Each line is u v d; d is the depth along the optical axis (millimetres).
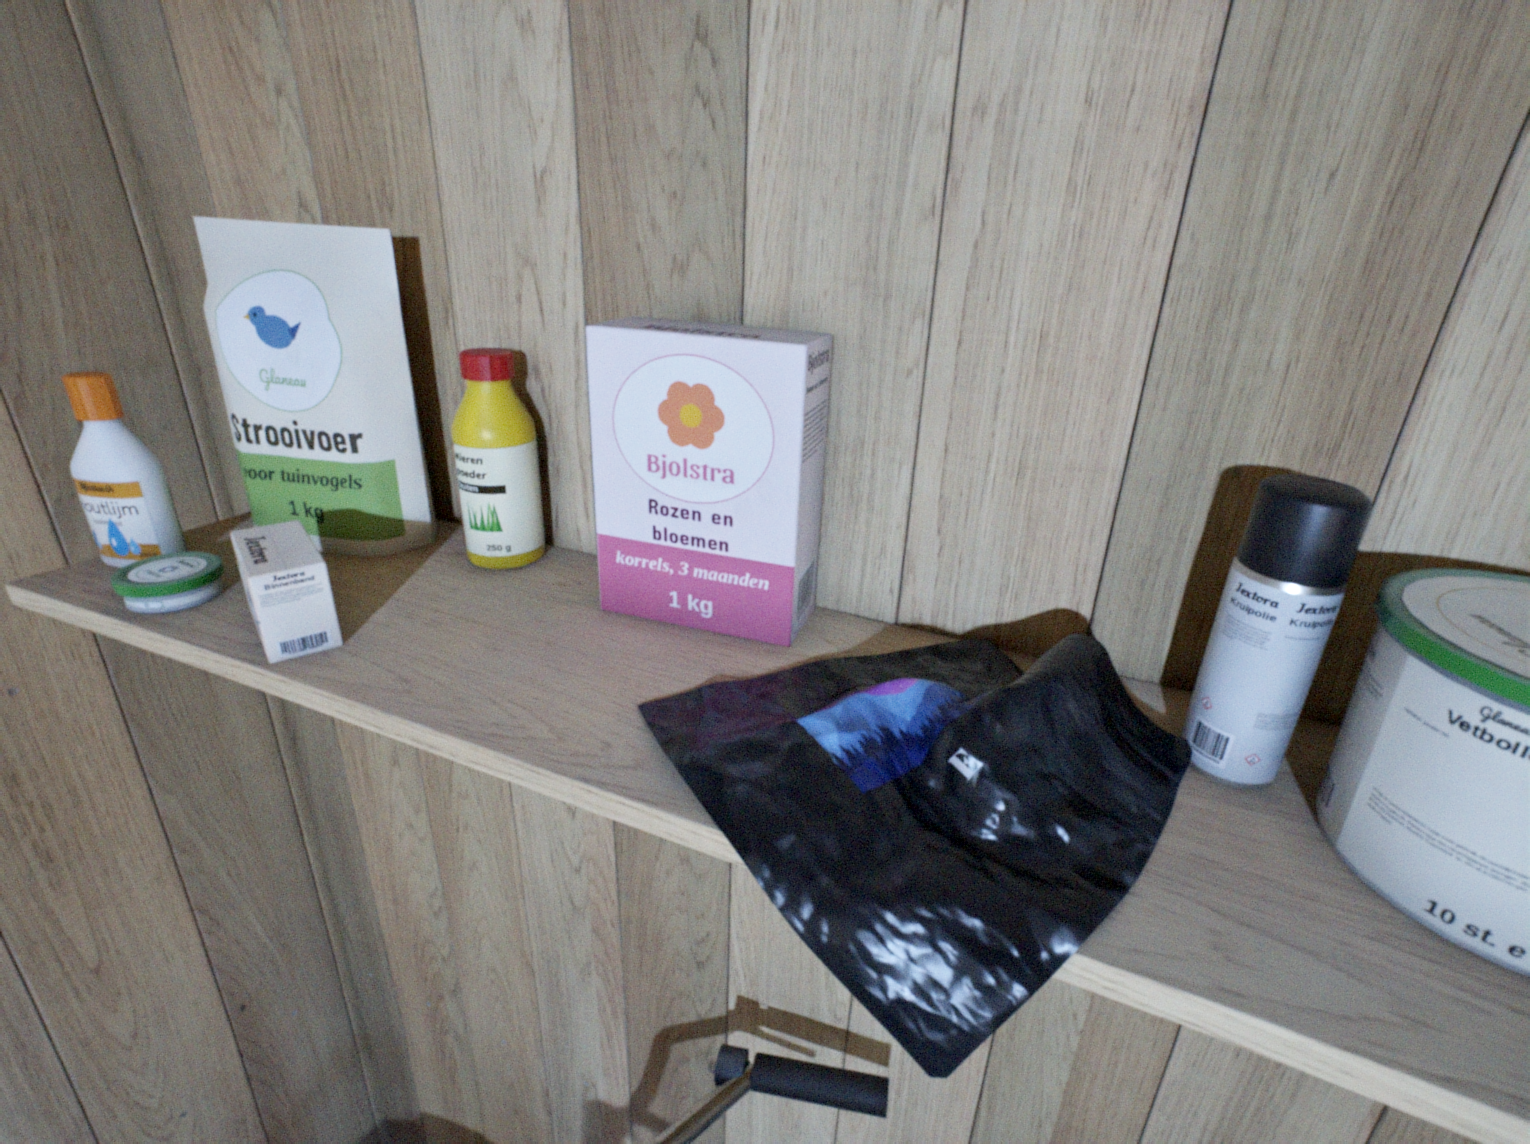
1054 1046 669
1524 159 366
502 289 613
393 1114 1266
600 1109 1008
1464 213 379
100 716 779
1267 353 430
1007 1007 319
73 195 685
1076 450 488
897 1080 764
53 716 744
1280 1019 297
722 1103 679
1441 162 376
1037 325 471
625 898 829
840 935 336
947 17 433
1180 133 410
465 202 598
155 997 890
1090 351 465
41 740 739
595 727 446
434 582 607
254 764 941
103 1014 844
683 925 807
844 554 579
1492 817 311
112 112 699
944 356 500
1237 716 409
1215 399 448
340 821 1005
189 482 811
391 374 610
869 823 366
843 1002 754
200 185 700
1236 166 406
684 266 547
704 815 385
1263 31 384
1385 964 323
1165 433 465
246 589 500
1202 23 392
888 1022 329
